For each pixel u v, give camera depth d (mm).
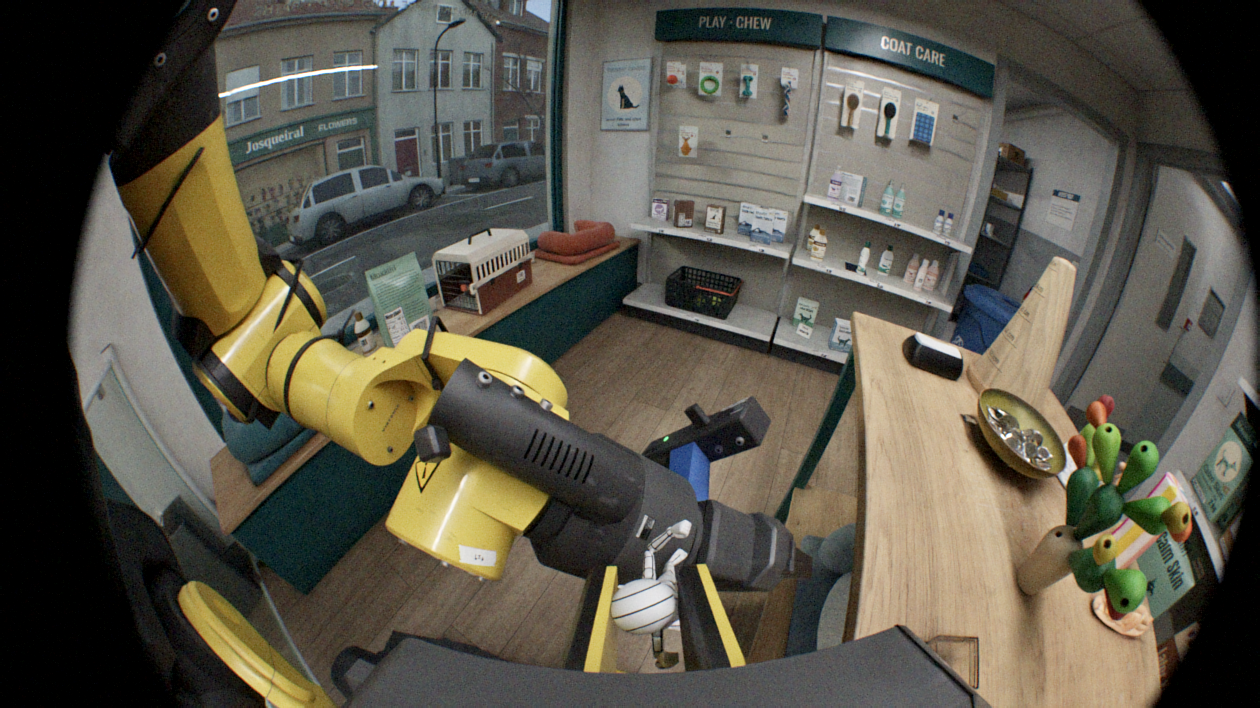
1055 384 1447
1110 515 118
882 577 255
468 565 121
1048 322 374
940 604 219
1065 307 347
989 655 158
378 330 1214
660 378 1818
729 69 1548
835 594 657
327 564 724
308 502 674
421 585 814
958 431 422
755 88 1499
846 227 1774
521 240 1472
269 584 566
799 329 2006
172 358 339
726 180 1928
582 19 1516
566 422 147
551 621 816
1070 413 1355
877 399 482
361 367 164
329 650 510
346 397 151
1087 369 1202
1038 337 393
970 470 357
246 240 121
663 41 1564
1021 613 179
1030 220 1864
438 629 713
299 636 489
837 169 1500
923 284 1656
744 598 916
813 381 1874
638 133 1987
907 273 1663
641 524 172
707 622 69
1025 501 298
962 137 1193
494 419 124
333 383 154
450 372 187
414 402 204
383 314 968
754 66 1420
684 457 261
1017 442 353
